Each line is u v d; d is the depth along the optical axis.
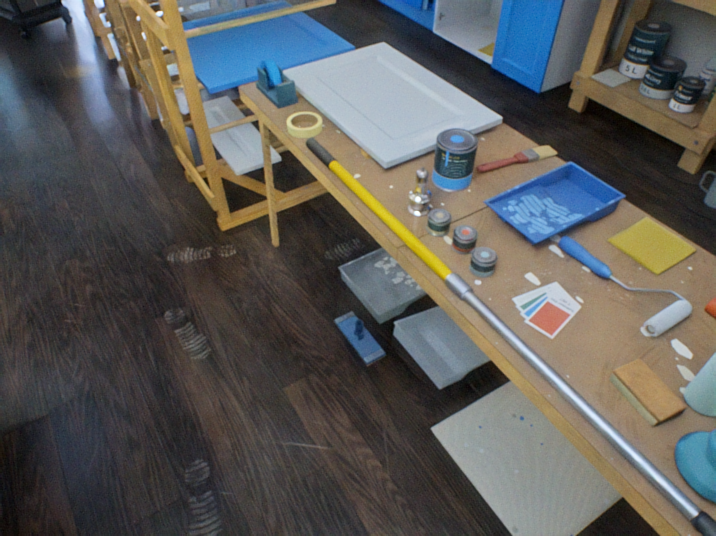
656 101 2.603
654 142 2.758
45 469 1.582
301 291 2.062
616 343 0.979
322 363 1.830
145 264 2.173
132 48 2.574
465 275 1.102
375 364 1.825
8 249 2.241
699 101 2.597
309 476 1.557
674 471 0.814
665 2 2.733
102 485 1.546
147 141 2.810
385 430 1.655
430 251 1.114
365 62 1.726
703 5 2.205
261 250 2.224
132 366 1.829
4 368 1.830
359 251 2.215
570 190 1.290
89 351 1.875
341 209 2.407
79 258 2.200
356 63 1.715
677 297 1.056
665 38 2.618
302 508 1.494
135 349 1.878
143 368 1.823
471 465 1.565
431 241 1.175
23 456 1.611
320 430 1.657
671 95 2.605
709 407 0.859
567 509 1.478
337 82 1.637
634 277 1.094
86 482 1.553
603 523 1.462
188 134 2.855
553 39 2.760
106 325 1.955
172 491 1.531
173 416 1.696
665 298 1.054
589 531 1.448
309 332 1.923
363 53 1.756
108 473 1.571
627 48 2.733
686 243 1.151
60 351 1.876
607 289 1.072
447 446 1.606
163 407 1.718
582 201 1.261
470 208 1.253
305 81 1.624
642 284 1.080
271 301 2.030
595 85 2.774
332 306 2.008
